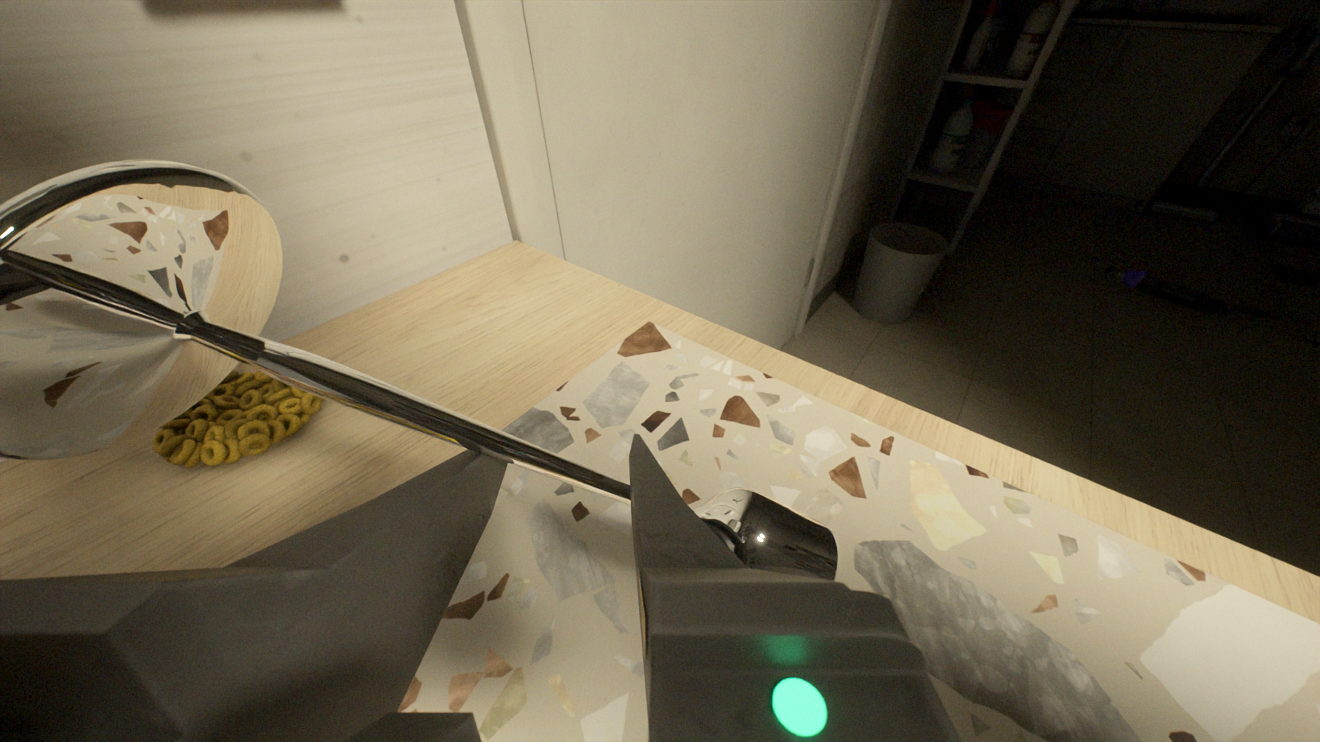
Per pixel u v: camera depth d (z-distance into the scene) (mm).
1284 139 2153
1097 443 1155
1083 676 155
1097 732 144
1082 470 1090
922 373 1351
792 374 273
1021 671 156
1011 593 176
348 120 281
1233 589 179
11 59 183
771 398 256
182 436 212
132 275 81
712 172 659
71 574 176
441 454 223
